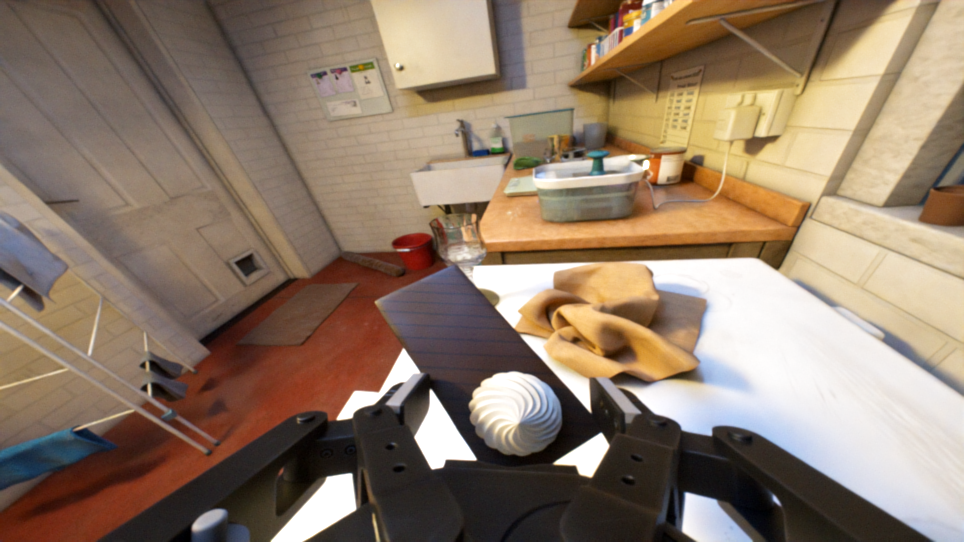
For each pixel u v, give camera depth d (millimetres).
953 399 241
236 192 1933
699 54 755
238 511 66
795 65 481
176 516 58
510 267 538
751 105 539
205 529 56
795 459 74
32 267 891
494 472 71
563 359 303
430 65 1516
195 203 1734
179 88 1580
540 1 1496
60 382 1112
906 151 358
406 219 2391
